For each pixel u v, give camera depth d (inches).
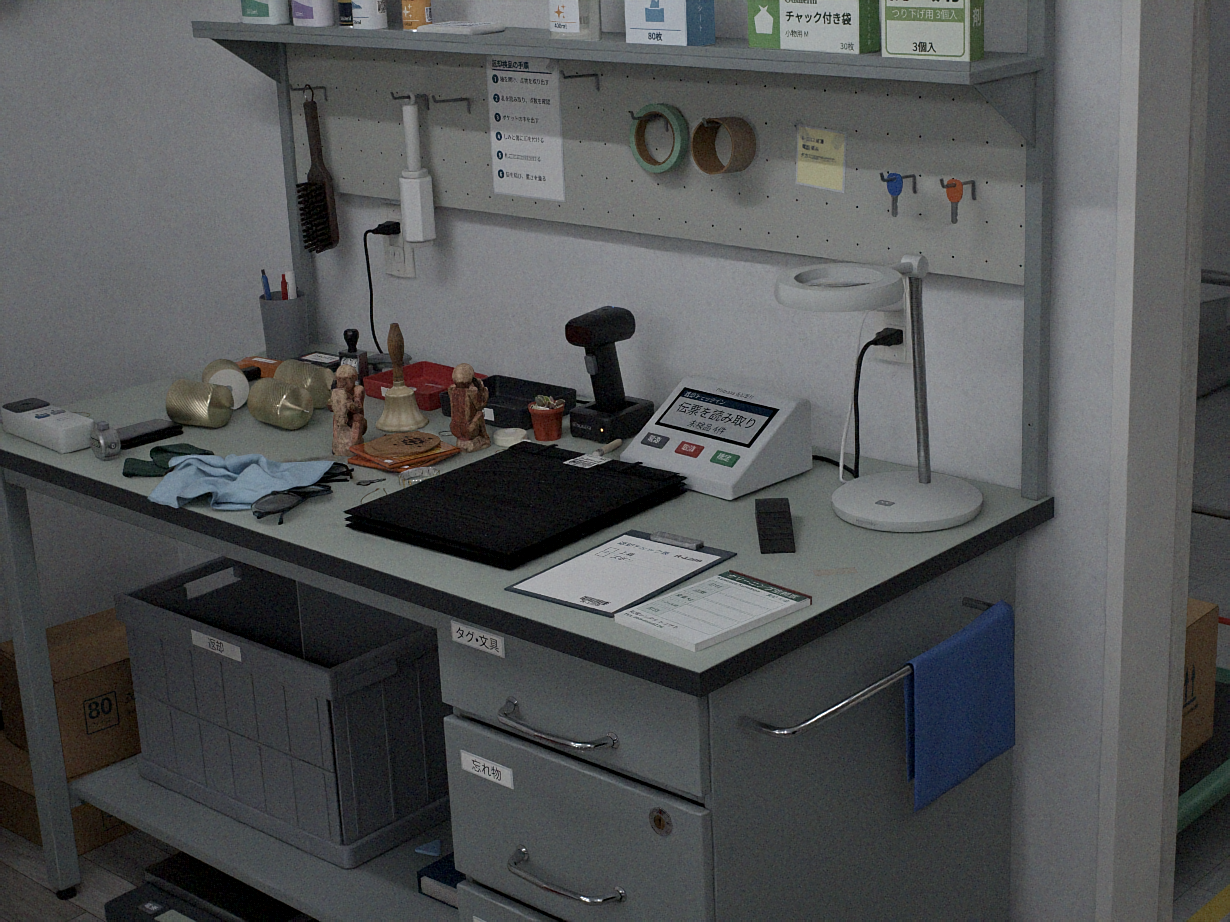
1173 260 102.73
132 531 162.47
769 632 90.38
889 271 97.25
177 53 149.34
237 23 130.47
